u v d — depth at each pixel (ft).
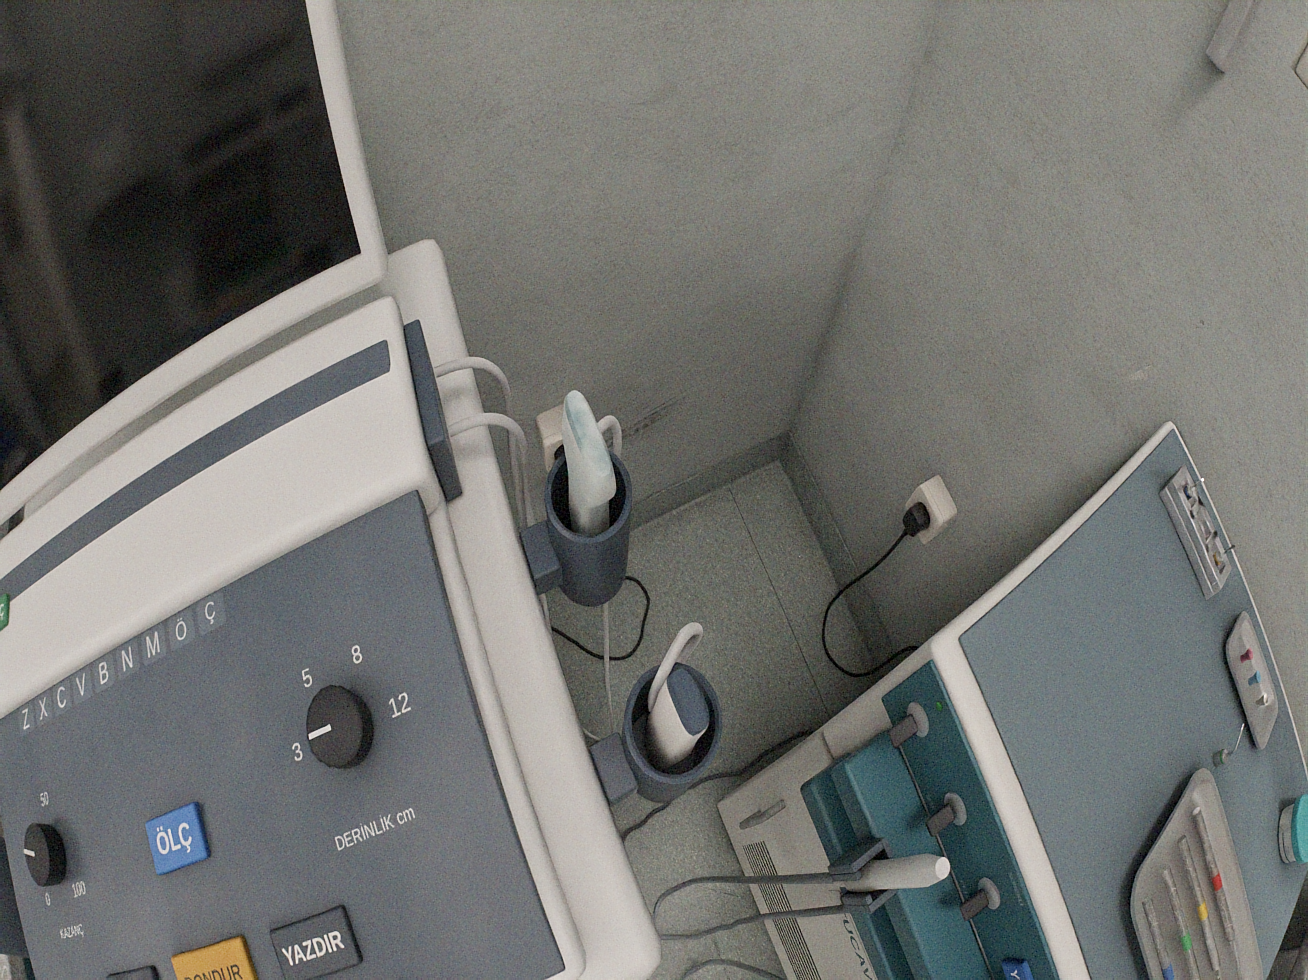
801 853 2.292
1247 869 0.968
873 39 2.071
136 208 0.706
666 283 2.669
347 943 0.750
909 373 3.054
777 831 2.516
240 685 0.843
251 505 0.920
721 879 2.568
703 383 3.435
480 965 0.799
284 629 0.889
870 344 3.299
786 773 2.213
